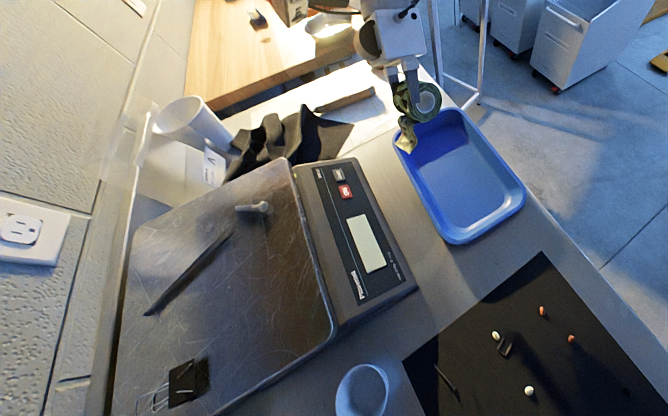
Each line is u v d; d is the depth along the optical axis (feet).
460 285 1.165
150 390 0.717
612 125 5.296
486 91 6.001
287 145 1.663
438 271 1.204
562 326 1.047
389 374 0.976
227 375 0.741
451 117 1.700
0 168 0.801
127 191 1.178
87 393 0.741
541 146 5.054
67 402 0.692
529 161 4.866
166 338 0.798
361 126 1.745
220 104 2.046
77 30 1.341
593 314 1.066
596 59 5.331
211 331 0.811
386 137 1.686
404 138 1.240
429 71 6.494
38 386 0.656
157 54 1.950
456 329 1.058
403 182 1.490
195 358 0.766
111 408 0.731
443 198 1.414
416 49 1.014
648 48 6.826
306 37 2.448
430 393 0.934
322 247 1.056
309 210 1.154
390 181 1.497
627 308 1.076
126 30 1.726
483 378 0.956
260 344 0.790
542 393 0.921
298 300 0.867
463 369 0.975
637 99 5.710
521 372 0.962
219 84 2.089
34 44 1.087
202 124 1.440
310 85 2.022
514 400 0.913
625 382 0.925
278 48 2.362
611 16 4.354
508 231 1.304
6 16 1.020
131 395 0.709
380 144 1.654
